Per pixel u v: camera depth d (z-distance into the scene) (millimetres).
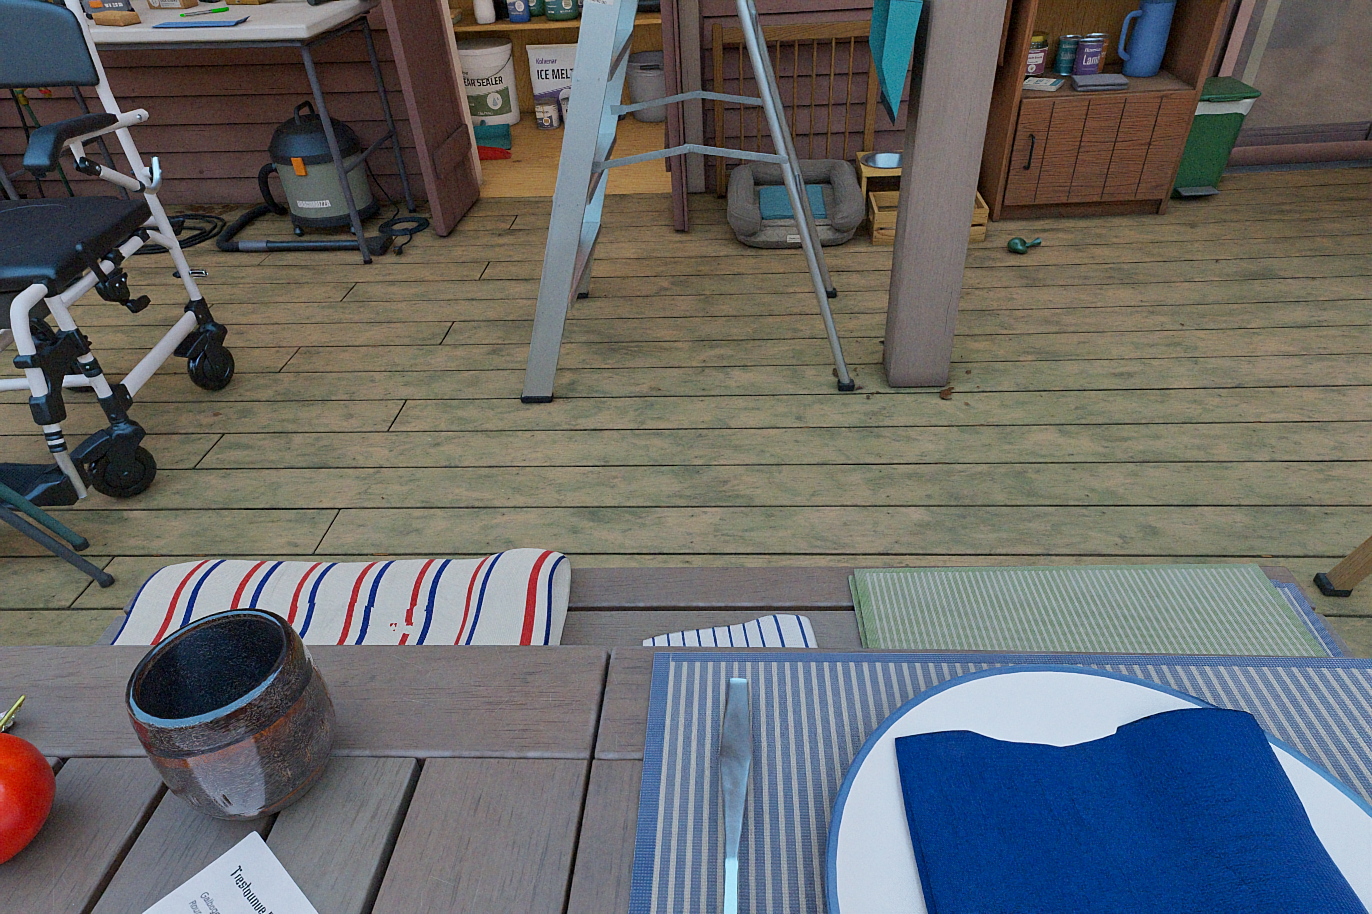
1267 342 2210
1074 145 2783
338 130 3029
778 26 2941
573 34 4269
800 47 3068
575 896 399
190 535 1801
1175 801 404
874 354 2269
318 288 2795
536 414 2114
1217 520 1677
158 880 419
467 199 3284
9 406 2268
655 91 4122
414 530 1774
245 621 440
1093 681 455
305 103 3021
